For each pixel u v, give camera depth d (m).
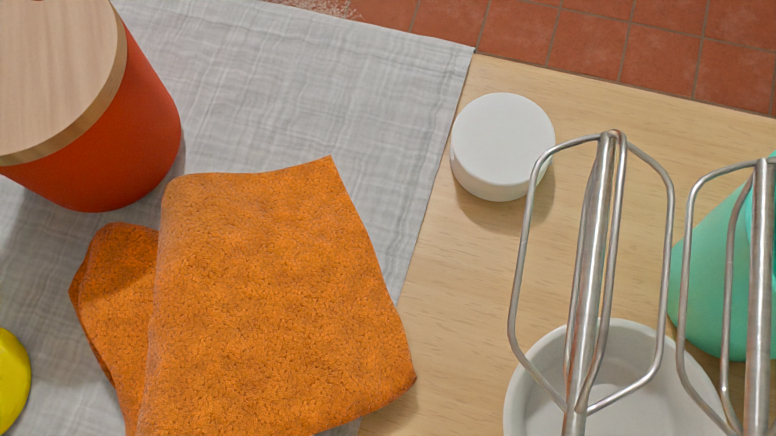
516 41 1.397
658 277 0.310
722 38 1.371
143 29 0.367
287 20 0.365
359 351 0.283
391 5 1.444
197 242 0.282
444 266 0.317
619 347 0.282
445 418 0.295
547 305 0.308
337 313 0.289
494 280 0.314
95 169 0.282
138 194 0.322
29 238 0.333
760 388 0.159
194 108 0.351
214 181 0.305
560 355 0.284
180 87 0.355
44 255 0.329
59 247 0.330
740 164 0.180
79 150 0.265
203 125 0.348
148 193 0.329
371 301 0.297
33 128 0.246
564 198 0.325
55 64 0.255
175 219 0.290
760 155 0.326
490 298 0.311
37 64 0.256
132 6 0.374
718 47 1.364
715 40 1.372
